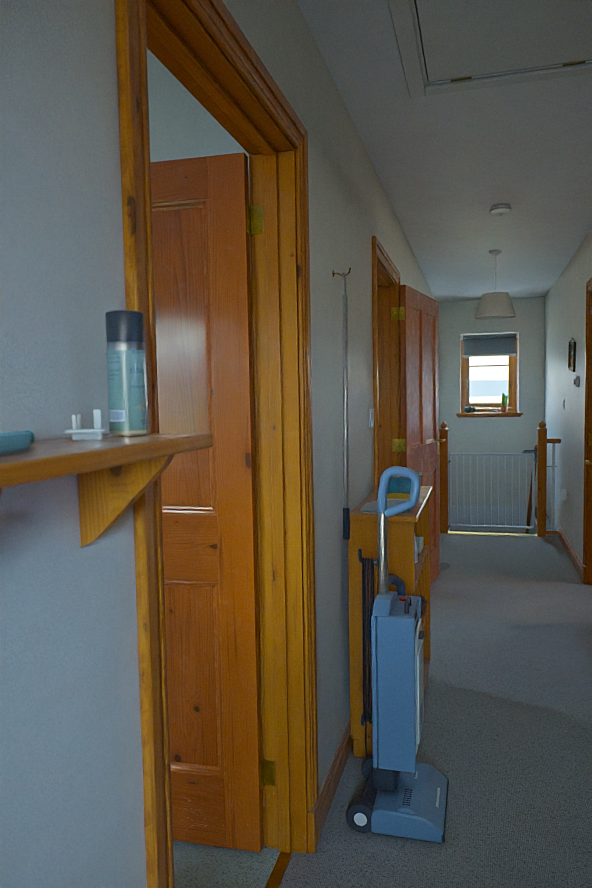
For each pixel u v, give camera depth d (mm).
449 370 7807
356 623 2397
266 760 1936
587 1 1839
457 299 7568
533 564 5126
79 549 826
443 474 6292
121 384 779
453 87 2306
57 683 783
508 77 2245
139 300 931
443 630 3728
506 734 2579
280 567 1870
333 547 2272
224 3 1295
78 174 823
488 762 2385
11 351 706
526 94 2402
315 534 2021
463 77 2270
